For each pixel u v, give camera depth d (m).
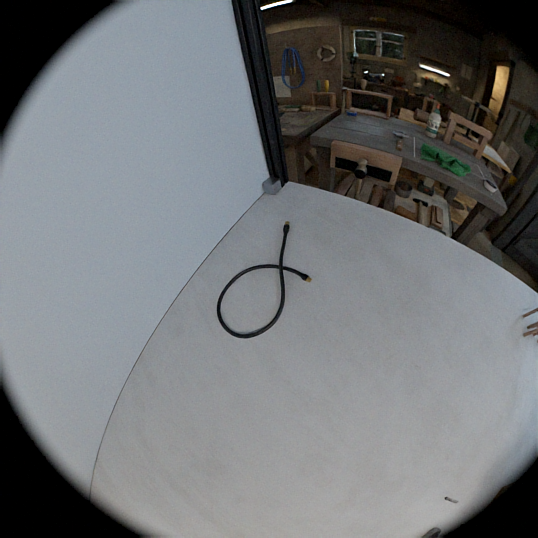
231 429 0.220
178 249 0.331
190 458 0.178
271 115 0.335
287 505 0.122
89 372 0.168
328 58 0.544
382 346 0.275
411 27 0.844
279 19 1.549
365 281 0.343
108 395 0.206
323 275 0.360
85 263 0.161
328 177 0.734
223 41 0.157
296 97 0.847
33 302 0.073
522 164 0.613
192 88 0.189
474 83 1.066
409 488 0.103
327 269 0.366
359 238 0.397
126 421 0.202
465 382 0.200
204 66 0.174
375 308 0.313
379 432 0.195
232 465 0.178
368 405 0.226
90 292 0.176
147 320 0.303
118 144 0.146
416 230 0.393
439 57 1.106
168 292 0.341
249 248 0.414
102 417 0.173
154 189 0.235
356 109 0.744
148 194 0.229
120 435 0.174
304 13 1.316
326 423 0.219
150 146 0.192
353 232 0.408
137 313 0.276
